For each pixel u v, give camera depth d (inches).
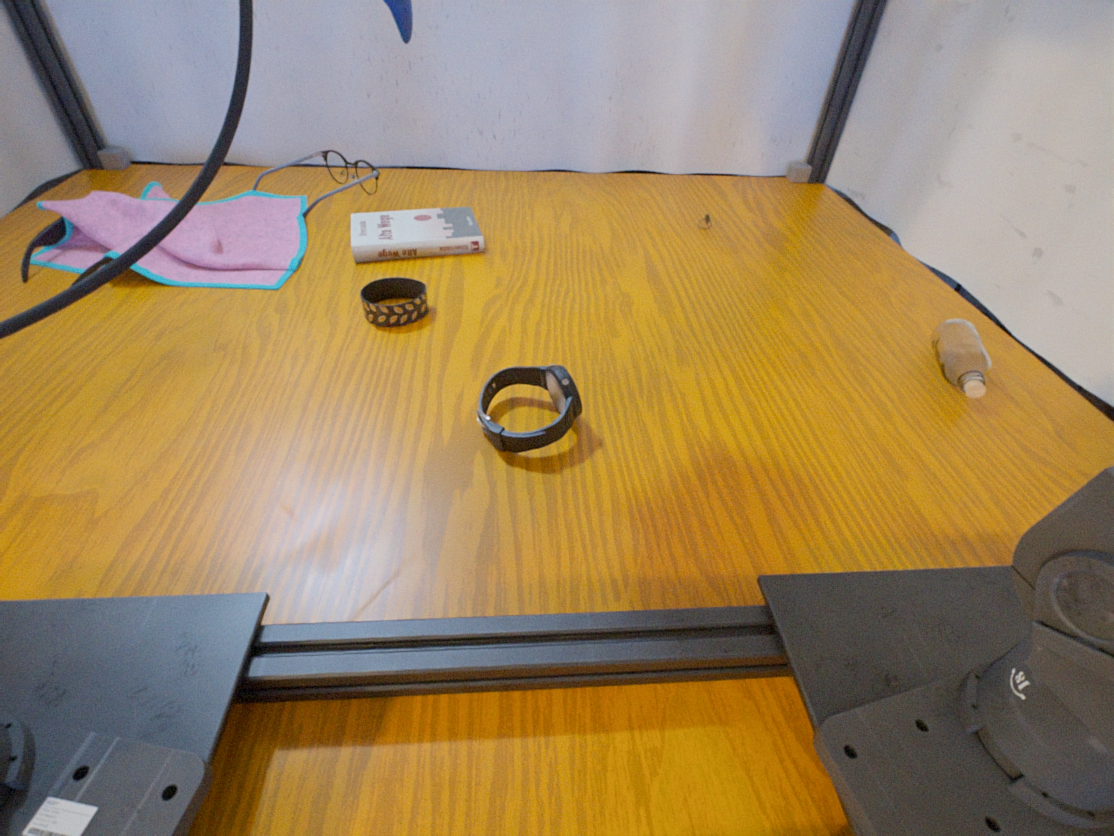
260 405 18.63
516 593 13.79
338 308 23.45
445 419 18.50
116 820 8.51
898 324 24.41
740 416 19.25
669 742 11.38
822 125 36.41
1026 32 23.14
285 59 33.07
